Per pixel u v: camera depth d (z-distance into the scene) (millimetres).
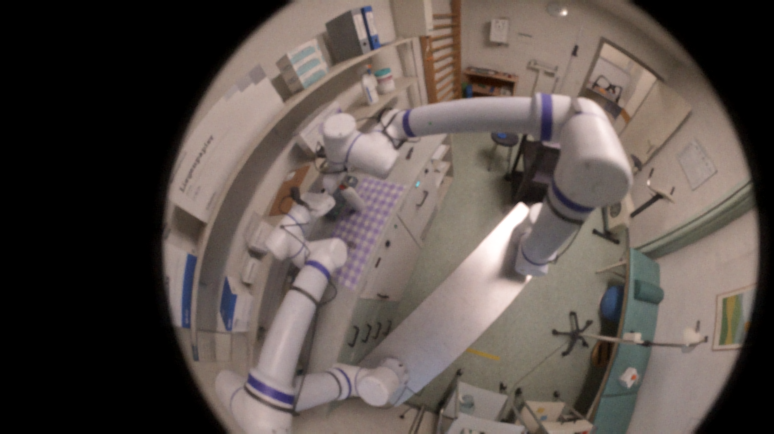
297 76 267
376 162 421
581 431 607
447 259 1805
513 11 859
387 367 718
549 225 443
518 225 1008
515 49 1511
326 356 695
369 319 1051
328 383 422
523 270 792
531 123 322
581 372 1371
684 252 807
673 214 1010
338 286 829
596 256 1801
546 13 718
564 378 1368
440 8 679
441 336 882
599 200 256
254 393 92
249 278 395
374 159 415
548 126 301
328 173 463
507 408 1292
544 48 1316
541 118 294
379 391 540
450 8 755
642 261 1141
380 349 848
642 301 1020
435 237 1881
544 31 1032
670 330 739
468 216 1957
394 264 1224
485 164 2208
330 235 925
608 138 189
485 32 1343
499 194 2052
